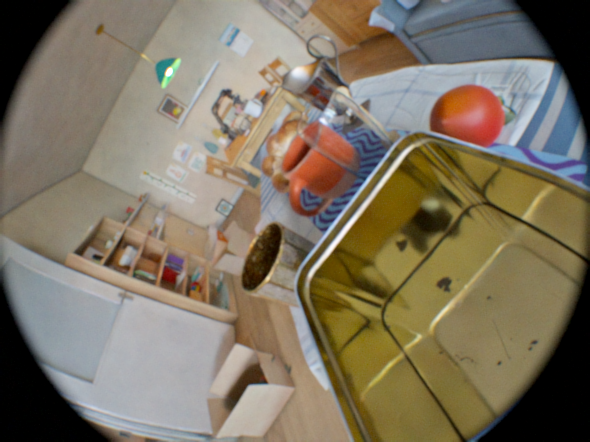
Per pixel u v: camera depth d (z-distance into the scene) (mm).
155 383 1510
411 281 215
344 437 1041
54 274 1635
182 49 3493
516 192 126
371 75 2547
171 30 3367
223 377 1571
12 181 1850
